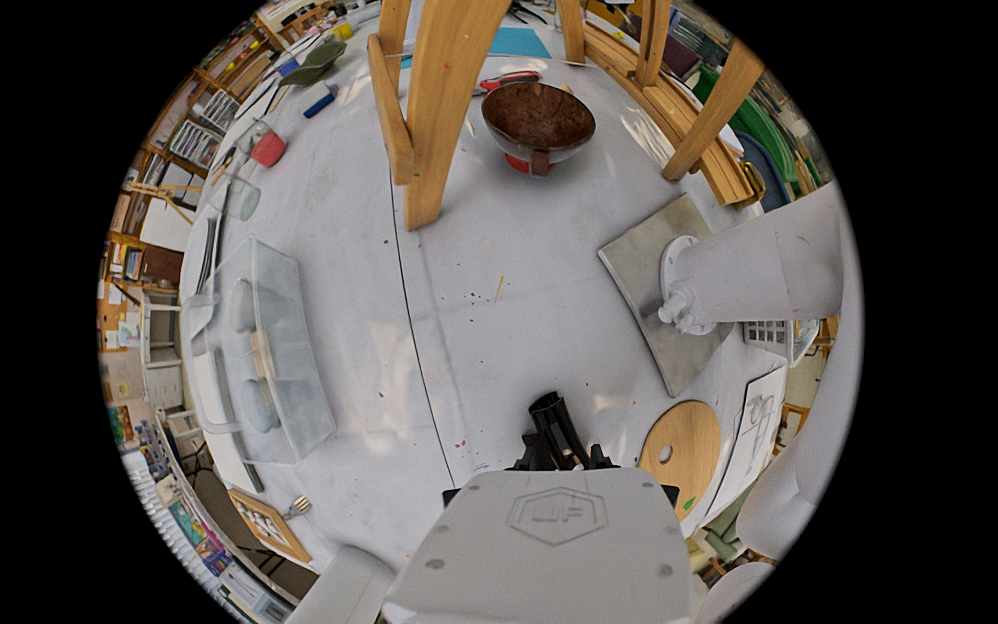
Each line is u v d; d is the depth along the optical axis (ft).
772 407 0.656
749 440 0.671
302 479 0.829
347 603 0.395
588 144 0.777
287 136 0.878
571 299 0.776
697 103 0.722
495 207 0.794
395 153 0.356
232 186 0.903
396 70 0.627
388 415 0.804
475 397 0.788
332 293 0.823
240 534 2.035
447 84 0.269
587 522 0.192
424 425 0.797
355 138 0.837
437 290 0.800
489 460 0.781
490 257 0.792
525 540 0.178
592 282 0.772
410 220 0.728
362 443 0.809
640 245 0.725
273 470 0.843
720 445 0.695
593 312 0.771
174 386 3.226
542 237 0.784
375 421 0.807
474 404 0.788
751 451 0.663
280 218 0.853
